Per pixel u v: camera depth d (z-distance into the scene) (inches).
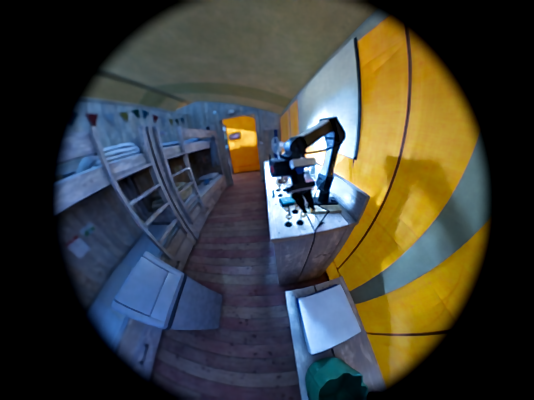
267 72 26.07
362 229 18.86
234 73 27.80
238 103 73.25
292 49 12.37
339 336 7.89
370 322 9.26
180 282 14.64
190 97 55.77
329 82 16.75
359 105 12.41
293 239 16.96
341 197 21.83
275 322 22.12
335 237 19.36
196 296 17.39
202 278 35.21
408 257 7.14
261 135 98.36
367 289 13.83
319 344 7.61
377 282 11.86
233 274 38.91
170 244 32.84
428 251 4.35
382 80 5.61
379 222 14.10
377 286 11.53
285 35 8.17
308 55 13.26
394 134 8.33
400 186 9.41
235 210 81.05
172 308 9.47
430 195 4.80
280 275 27.49
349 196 18.92
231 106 77.55
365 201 14.51
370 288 13.11
